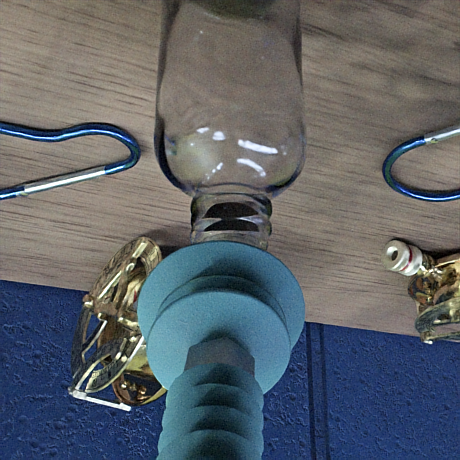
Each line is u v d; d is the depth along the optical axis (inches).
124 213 13.69
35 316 15.55
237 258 5.89
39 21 9.64
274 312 5.65
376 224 14.98
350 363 19.13
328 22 10.17
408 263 15.36
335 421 18.18
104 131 11.38
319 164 13.00
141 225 14.10
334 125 12.11
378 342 19.89
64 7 9.48
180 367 5.61
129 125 11.58
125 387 14.17
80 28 9.81
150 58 10.40
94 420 15.27
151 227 14.20
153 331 5.53
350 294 17.67
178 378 5.05
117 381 14.68
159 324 5.51
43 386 15.04
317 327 19.08
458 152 13.13
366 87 11.40
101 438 15.19
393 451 18.67
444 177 13.77
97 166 12.39
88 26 9.79
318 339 18.94
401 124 12.27
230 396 4.87
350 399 18.67
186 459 4.27
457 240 15.91
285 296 6.10
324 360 18.77
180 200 13.51
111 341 13.17
